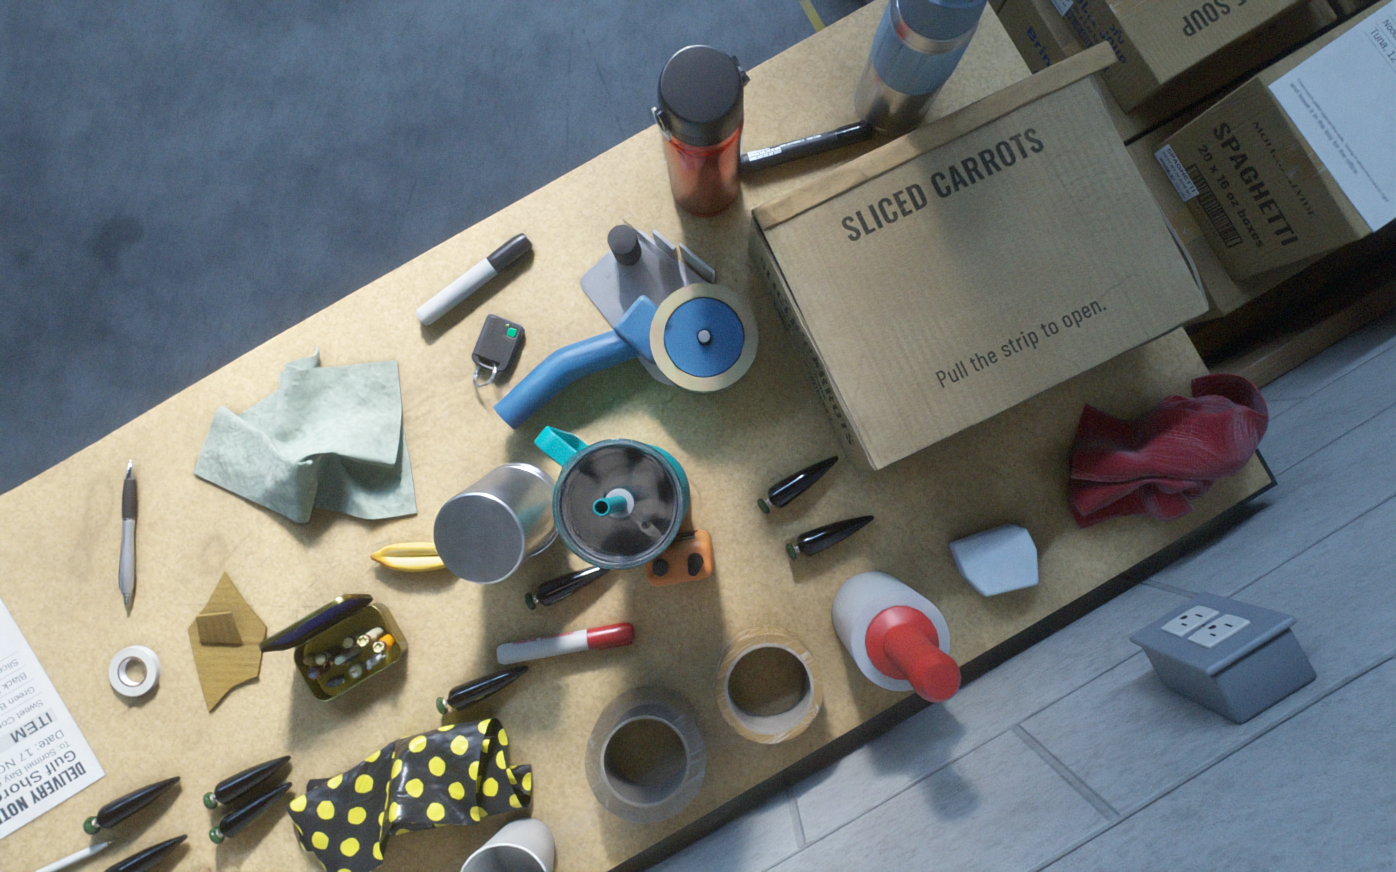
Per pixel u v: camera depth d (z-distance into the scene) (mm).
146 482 876
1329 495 837
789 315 812
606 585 874
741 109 673
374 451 853
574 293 885
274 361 882
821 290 761
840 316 760
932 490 878
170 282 1790
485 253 887
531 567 874
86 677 868
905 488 878
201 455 871
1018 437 881
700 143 683
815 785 858
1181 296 761
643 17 1815
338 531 875
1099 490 841
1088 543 877
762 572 874
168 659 869
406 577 873
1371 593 634
